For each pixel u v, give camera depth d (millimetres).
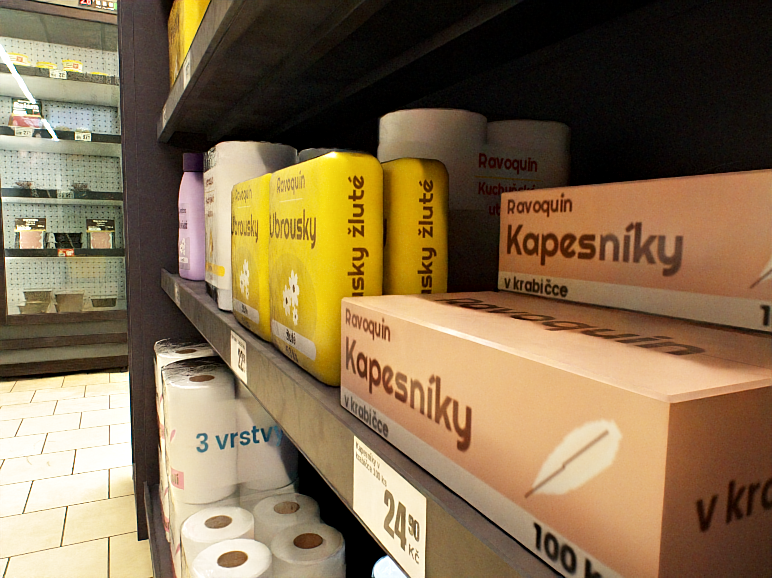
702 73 510
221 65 784
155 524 1196
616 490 161
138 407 1349
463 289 530
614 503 162
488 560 177
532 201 366
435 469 252
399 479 231
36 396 2539
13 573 1246
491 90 789
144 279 1325
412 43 680
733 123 486
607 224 312
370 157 388
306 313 417
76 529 1431
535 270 366
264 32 650
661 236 282
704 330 247
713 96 501
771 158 459
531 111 716
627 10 570
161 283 1327
